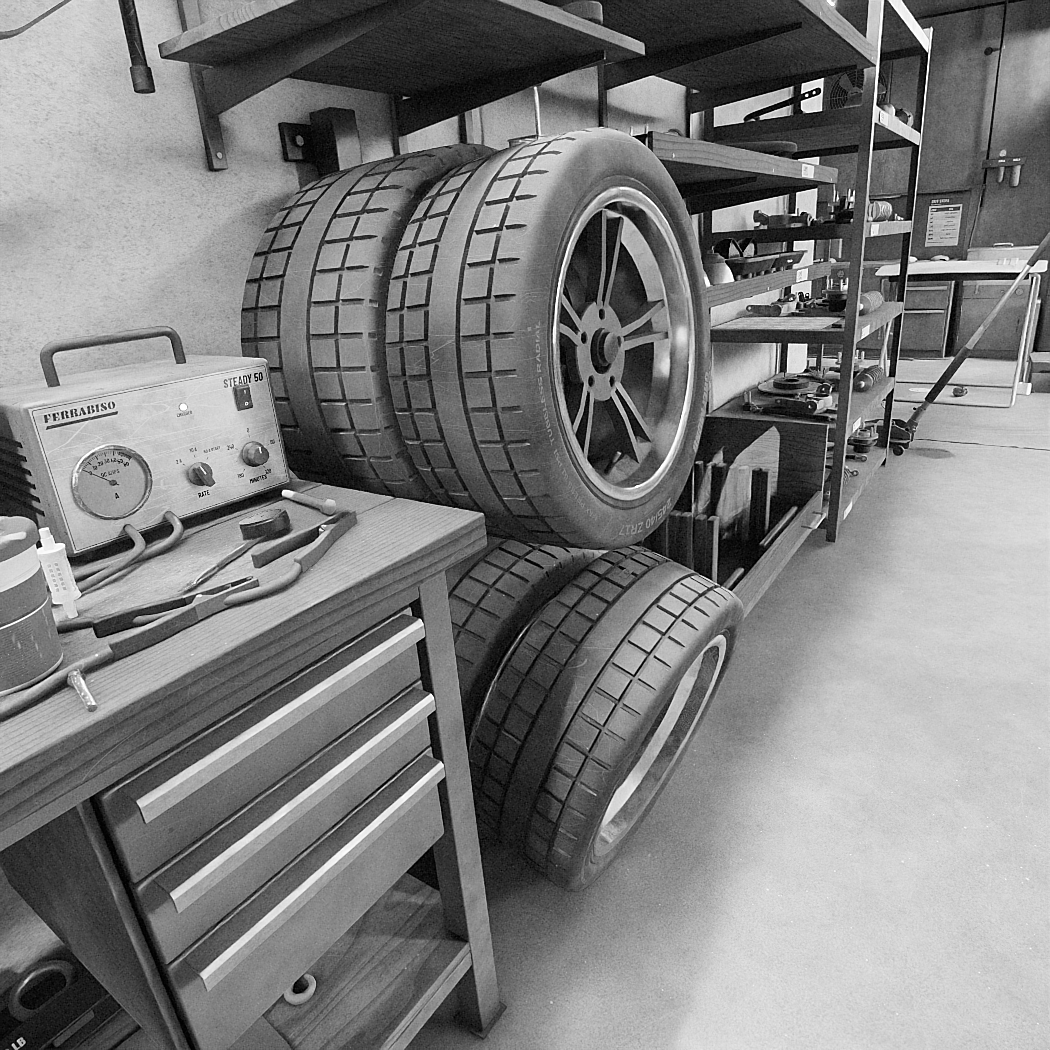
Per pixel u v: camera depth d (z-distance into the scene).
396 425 1.030
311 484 1.036
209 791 0.654
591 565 1.231
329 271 1.010
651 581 1.203
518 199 0.867
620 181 1.000
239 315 1.228
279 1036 0.952
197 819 0.647
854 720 1.832
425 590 0.863
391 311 0.956
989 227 6.516
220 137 1.131
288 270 1.055
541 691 1.104
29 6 0.902
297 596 0.689
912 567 2.616
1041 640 2.104
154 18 1.032
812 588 2.522
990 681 1.938
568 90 1.912
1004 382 5.407
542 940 1.310
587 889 1.410
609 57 1.206
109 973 0.748
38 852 0.739
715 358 3.108
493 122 1.685
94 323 1.037
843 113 2.353
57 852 0.680
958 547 2.746
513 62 1.194
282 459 0.977
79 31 0.955
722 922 1.317
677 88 2.429
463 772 0.990
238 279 1.215
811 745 1.756
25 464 0.775
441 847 1.026
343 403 1.032
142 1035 0.963
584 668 1.094
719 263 1.939
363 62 1.121
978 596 2.379
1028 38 5.894
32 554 0.560
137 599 0.709
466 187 0.932
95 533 0.804
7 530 0.552
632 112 2.206
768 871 1.416
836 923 1.295
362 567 0.743
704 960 1.249
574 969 1.252
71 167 0.977
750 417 2.983
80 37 0.957
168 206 1.097
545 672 1.110
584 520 0.991
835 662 2.083
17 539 0.537
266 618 0.650
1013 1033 1.085
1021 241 6.413
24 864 0.819
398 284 0.943
